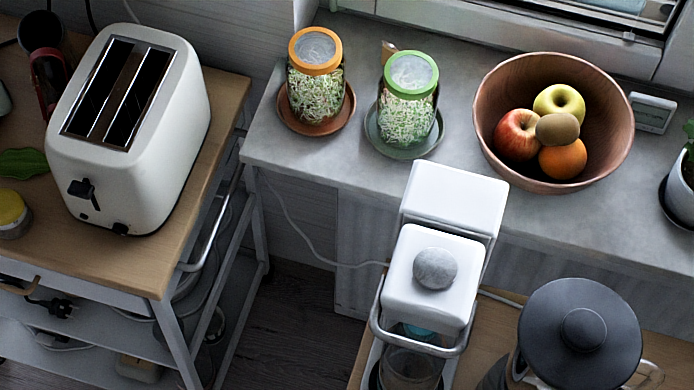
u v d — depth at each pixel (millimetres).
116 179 1291
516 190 1451
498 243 1627
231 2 1485
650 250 1404
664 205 1431
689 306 1617
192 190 1479
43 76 1489
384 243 1759
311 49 1445
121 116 1339
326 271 2276
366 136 1475
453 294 1035
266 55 1581
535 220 1426
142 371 2011
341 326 2270
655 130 1494
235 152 1905
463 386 1434
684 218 1393
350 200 1653
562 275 1663
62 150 1291
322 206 1995
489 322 1484
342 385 2199
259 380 2203
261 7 1473
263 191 2017
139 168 1294
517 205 1438
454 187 1105
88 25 1664
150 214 1385
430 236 1069
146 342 1770
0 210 1389
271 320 2275
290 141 1489
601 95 1454
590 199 1445
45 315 1793
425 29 1591
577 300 1111
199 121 1461
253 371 2213
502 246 1632
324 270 2277
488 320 1485
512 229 1423
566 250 1575
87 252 1426
